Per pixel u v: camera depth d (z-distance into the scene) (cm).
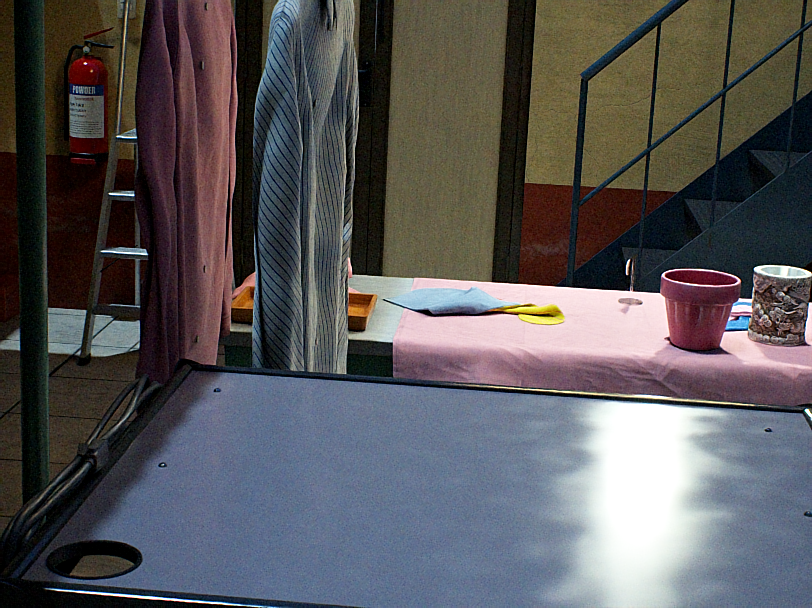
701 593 106.5
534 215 567.4
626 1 545.8
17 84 211.6
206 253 195.8
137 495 119.7
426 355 263.8
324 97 188.2
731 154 552.3
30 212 215.5
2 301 566.6
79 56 568.9
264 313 167.6
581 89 468.6
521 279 573.8
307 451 132.0
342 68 198.4
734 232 475.1
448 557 110.6
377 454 132.1
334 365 204.0
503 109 572.9
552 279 572.7
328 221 198.3
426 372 264.1
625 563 111.1
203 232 194.6
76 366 517.0
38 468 225.1
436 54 571.4
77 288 590.9
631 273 299.5
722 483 129.0
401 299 294.7
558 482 127.3
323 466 128.4
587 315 289.2
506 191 579.9
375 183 583.8
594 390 262.3
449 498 122.4
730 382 260.1
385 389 151.4
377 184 583.8
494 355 262.0
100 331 563.5
